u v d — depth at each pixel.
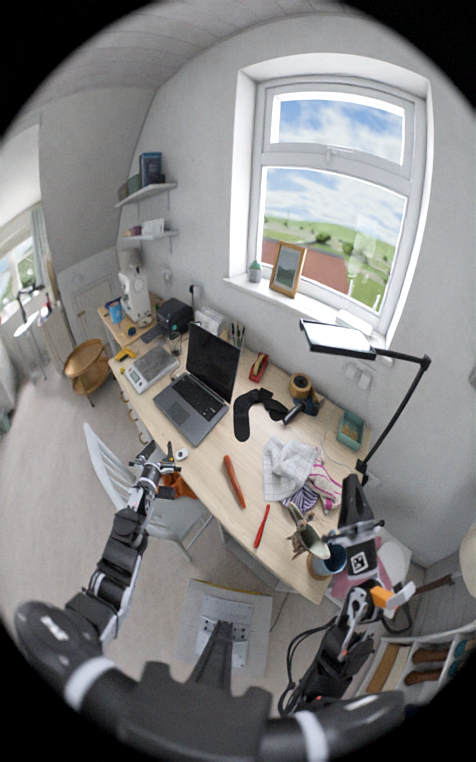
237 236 0.923
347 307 0.776
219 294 1.115
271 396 0.888
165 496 0.472
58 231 0.978
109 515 1.021
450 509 0.540
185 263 1.196
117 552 0.248
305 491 0.585
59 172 0.537
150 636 0.574
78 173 0.714
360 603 0.168
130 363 0.979
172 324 1.087
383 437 0.536
